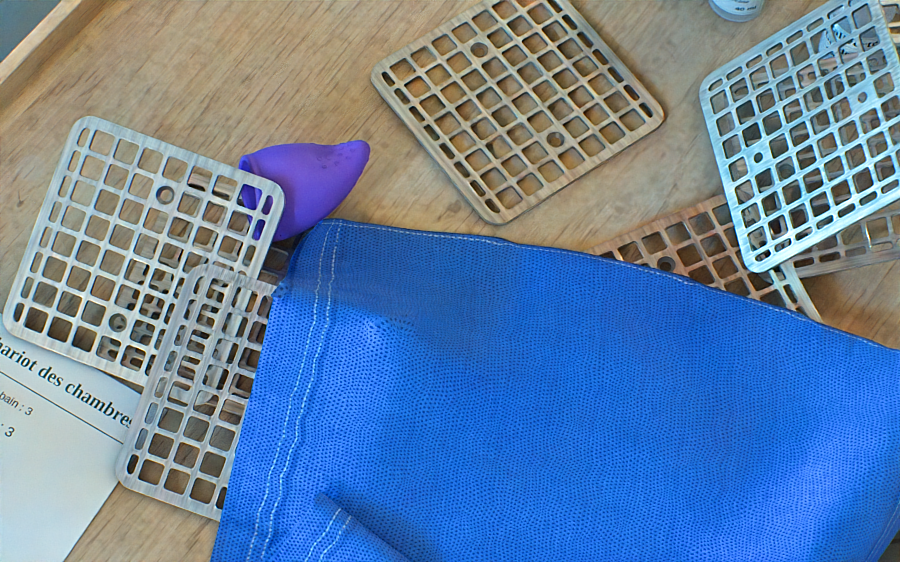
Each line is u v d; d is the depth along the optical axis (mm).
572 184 1073
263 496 985
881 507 973
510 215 1060
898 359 1015
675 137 1086
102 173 1023
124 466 994
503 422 1005
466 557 979
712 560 975
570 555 979
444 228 1059
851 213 1007
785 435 1006
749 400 1015
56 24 1072
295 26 1108
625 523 985
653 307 1035
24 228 1052
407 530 984
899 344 1039
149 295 1039
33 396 1012
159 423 1009
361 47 1104
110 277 1019
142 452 995
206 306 1037
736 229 1053
